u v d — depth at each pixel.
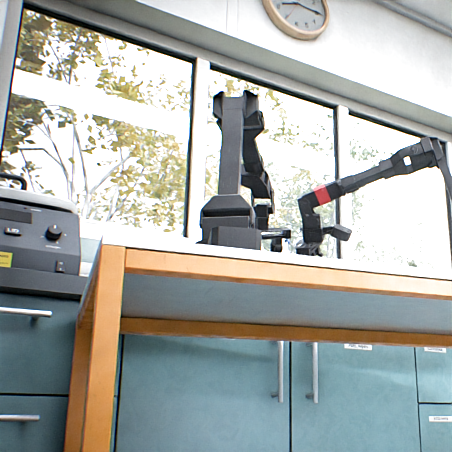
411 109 3.102
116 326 0.909
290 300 1.289
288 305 1.326
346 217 2.778
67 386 1.305
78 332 1.288
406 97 3.025
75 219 1.518
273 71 2.754
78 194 14.356
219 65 2.611
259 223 1.724
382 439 1.723
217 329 1.420
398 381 1.808
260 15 2.633
